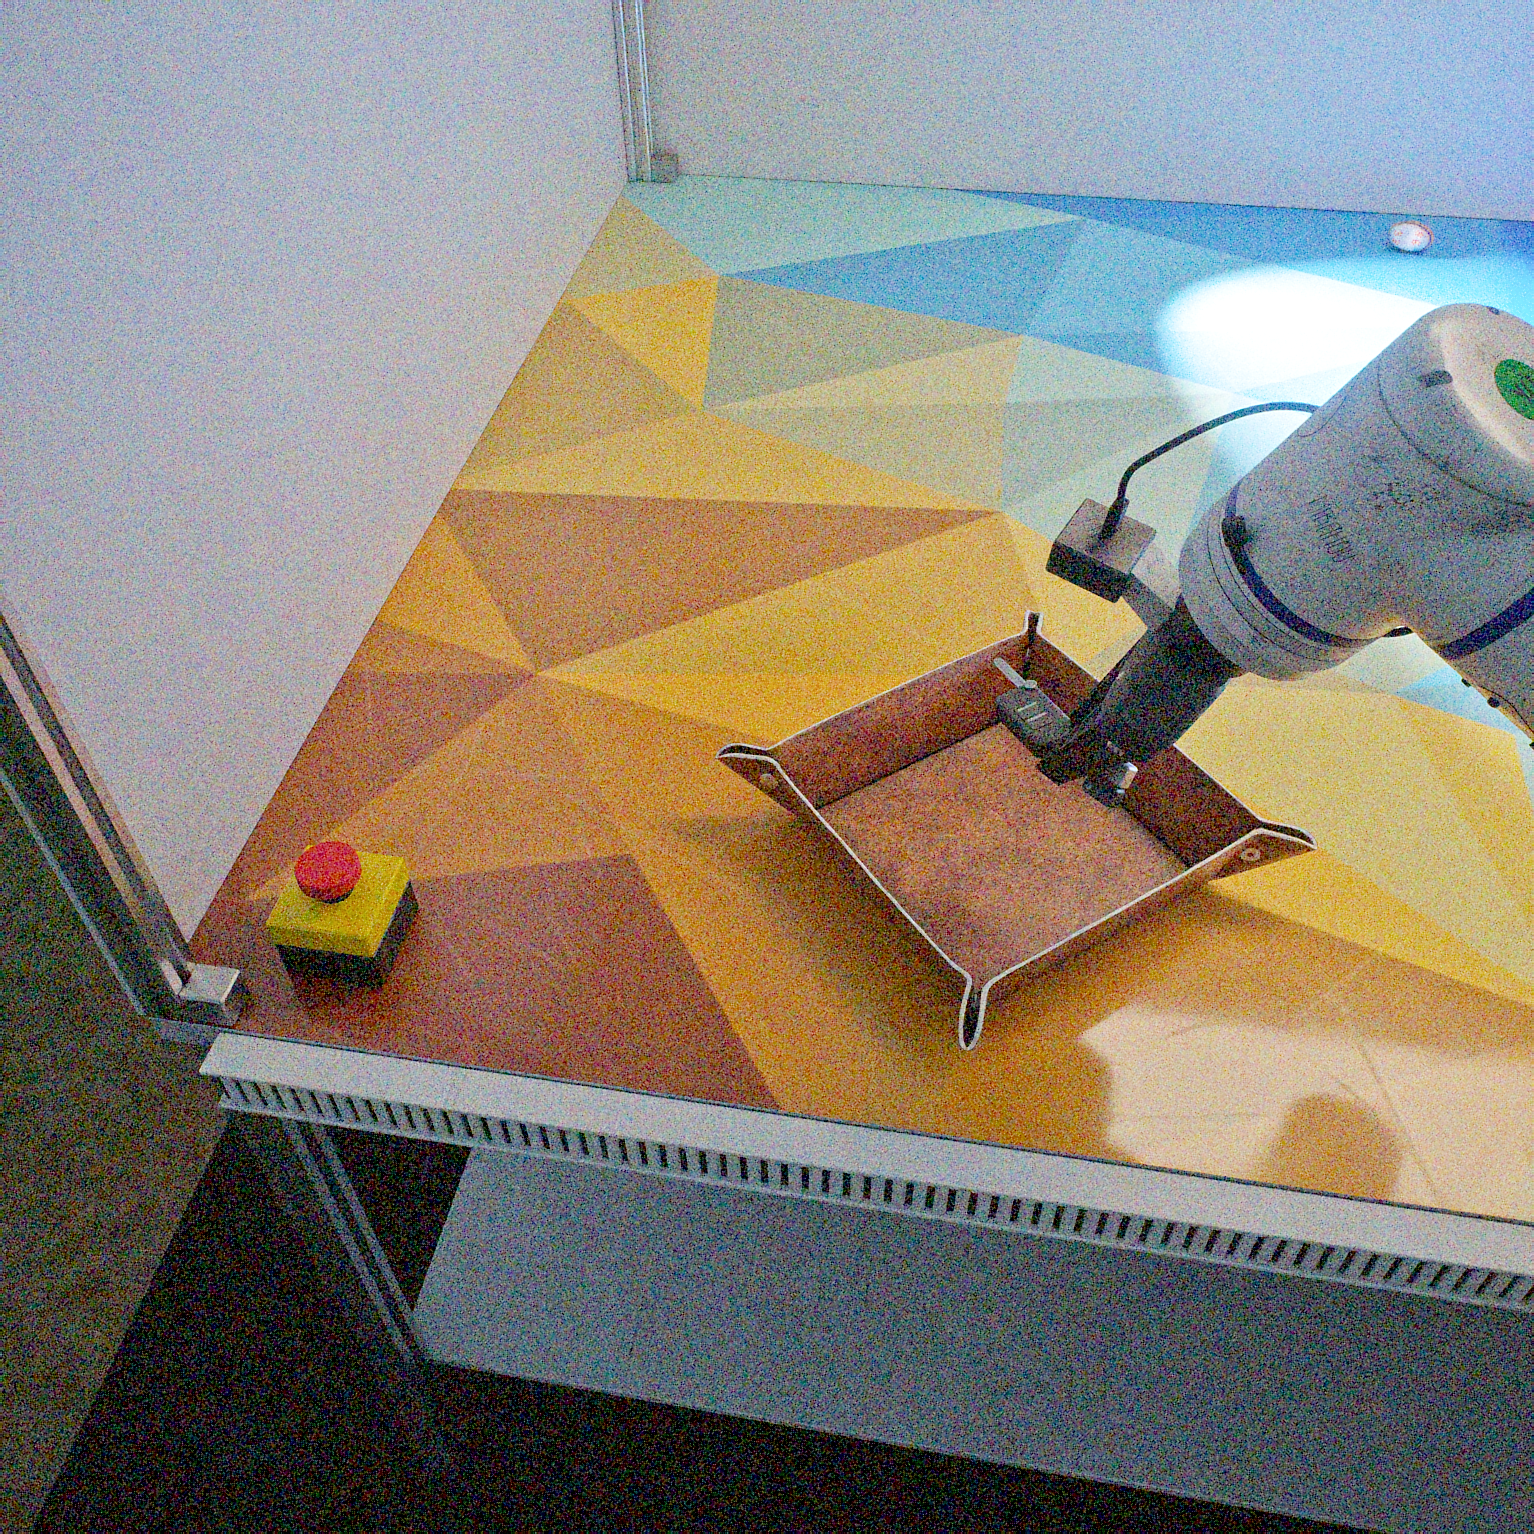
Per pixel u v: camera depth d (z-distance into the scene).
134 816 0.871
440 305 1.246
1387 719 1.077
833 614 1.178
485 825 1.020
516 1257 1.475
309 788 1.049
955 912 0.949
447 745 1.078
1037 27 1.599
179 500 0.881
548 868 0.990
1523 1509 1.287
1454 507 0.563
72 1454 1.579
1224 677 0.729
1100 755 0.785
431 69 1.173
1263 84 1.600
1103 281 1.572
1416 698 1.093
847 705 1.100
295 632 1.050
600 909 0.963
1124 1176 0.821
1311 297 1.537
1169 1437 1.337
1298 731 1.070
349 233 1.063
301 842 1.012
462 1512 1.529
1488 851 0.983
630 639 1.161
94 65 0.756
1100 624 1.162
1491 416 0.551
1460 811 1.010
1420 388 0.555
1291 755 1.052
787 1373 1.386
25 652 0.709
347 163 1.048
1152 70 1.610
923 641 1.151
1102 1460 1.324
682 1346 1.406
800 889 0.972
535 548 1.250
